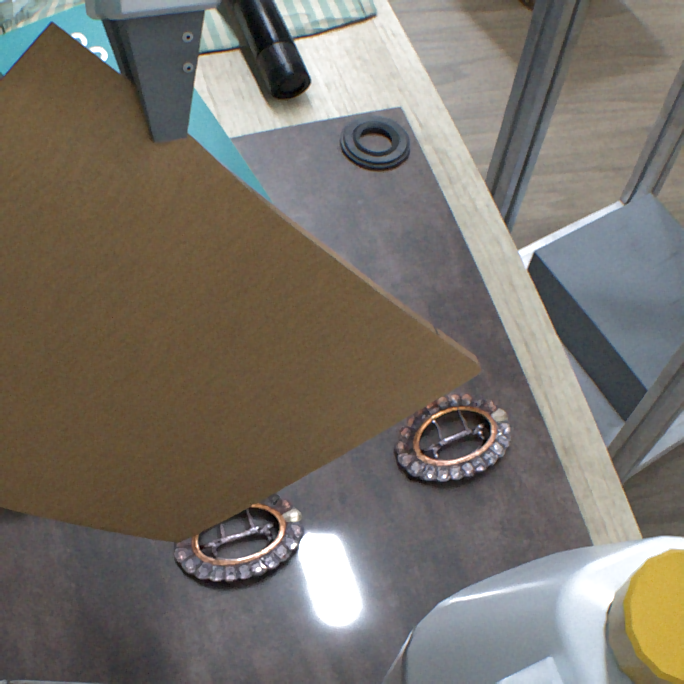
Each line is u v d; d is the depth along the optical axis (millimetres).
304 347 327
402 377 363
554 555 418
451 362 362
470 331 606
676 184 1756
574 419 590
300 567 561
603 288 1391
